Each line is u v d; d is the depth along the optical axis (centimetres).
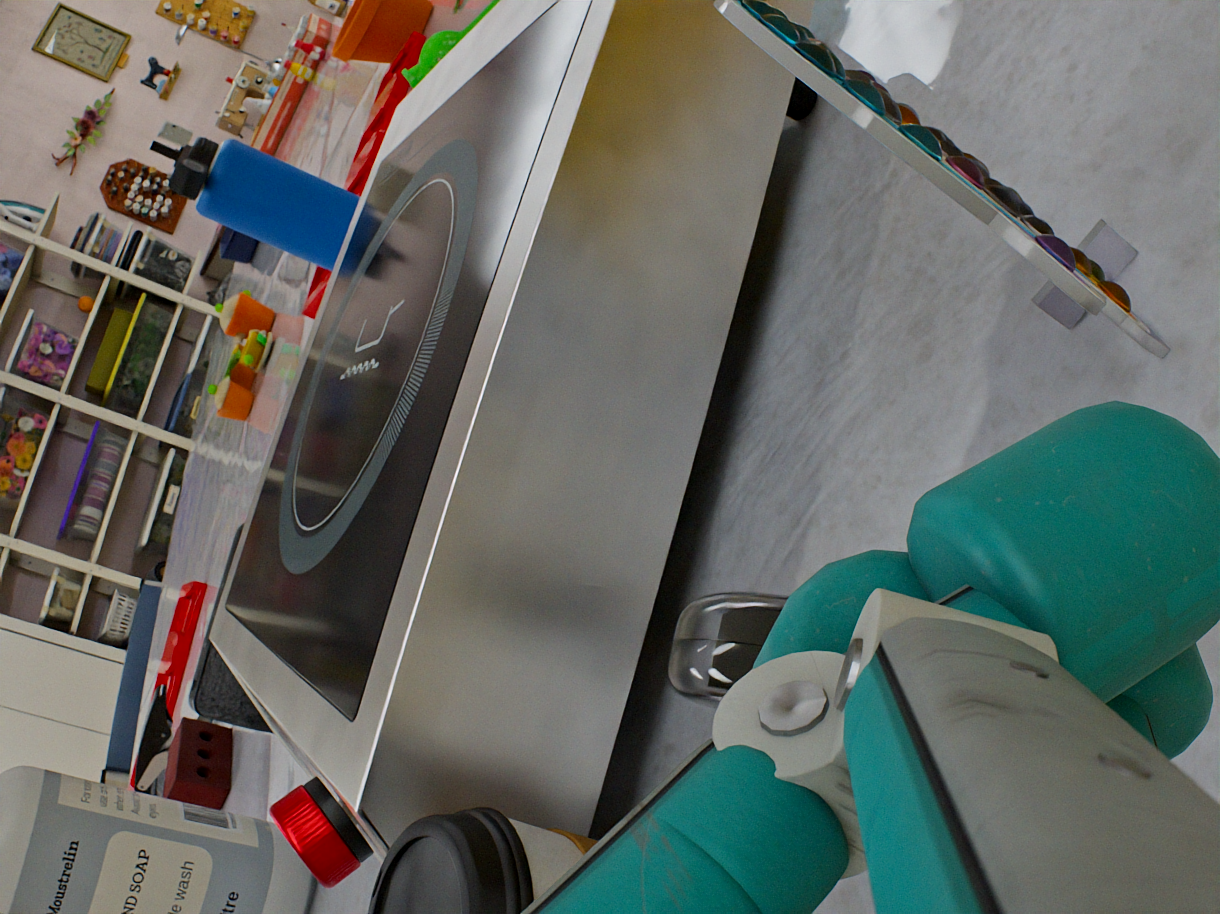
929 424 28.8
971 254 29.6
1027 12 30.7
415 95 57.8
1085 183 26.5
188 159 94.8
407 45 130.9
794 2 36.7
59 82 405.5
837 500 31.1
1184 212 23.3
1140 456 7.3
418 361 36.4
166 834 53.4
